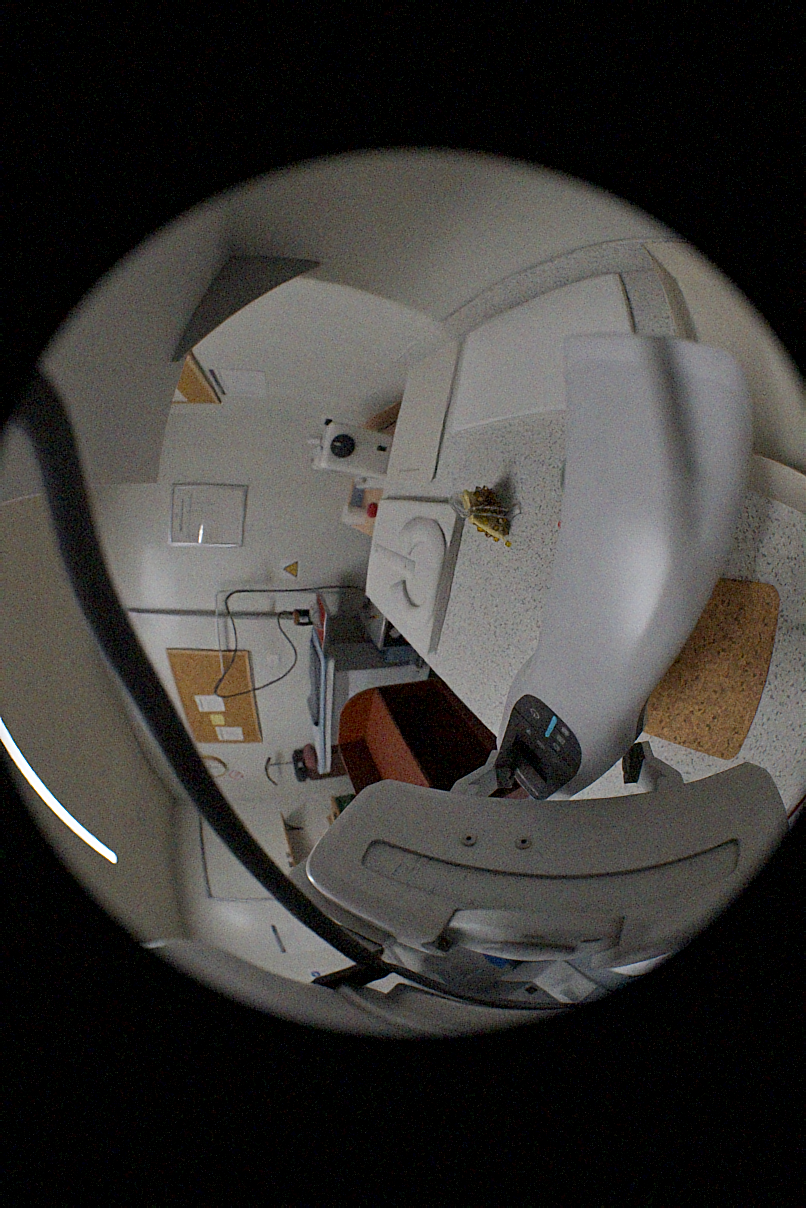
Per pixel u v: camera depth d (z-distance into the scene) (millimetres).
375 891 54
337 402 912
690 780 100
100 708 818
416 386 505
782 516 51
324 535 1527
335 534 1556
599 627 57
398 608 502
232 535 1263
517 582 297
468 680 364
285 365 570
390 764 893
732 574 100
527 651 280
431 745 1147
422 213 86
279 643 1616
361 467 738
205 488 1094
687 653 131
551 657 78
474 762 890
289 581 1520
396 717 1160
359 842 79
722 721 91
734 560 98
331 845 77
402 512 511
